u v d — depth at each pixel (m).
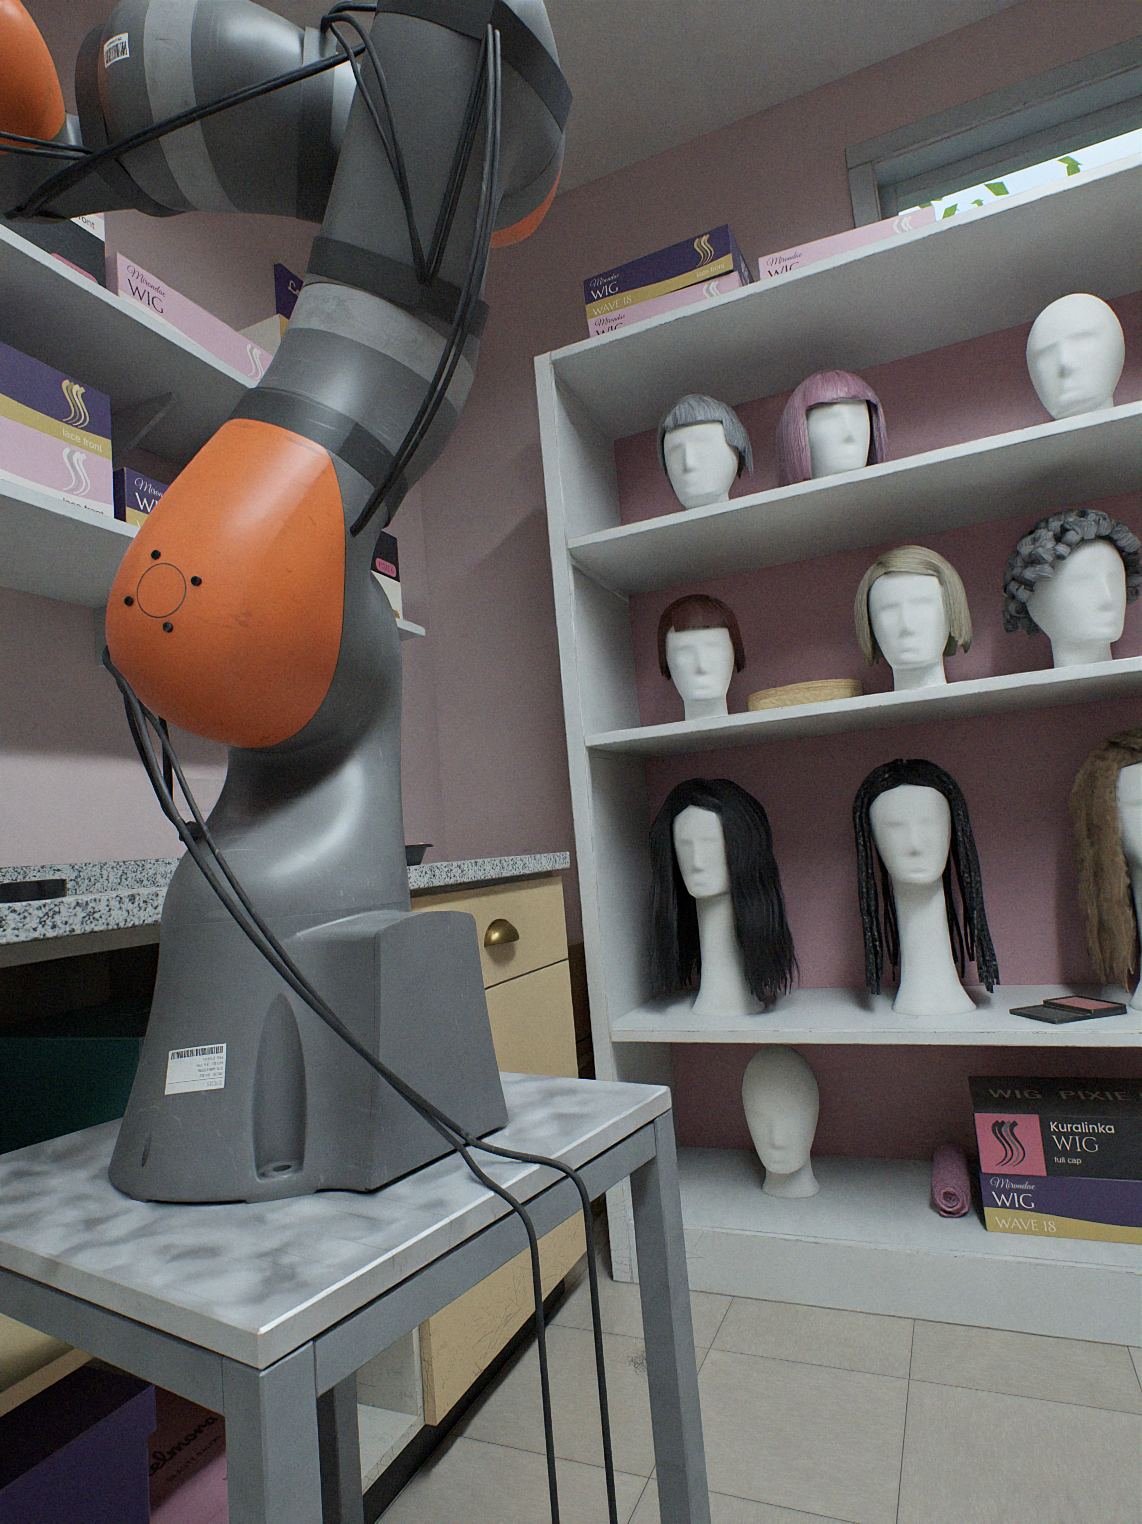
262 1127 0.524
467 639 2.430
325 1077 0.525
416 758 2.339
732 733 1.788
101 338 1.292
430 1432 1.234
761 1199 1.722
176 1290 0.400
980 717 1.854
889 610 1.626
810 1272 1.528
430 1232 0.443
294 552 0.549
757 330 1.805
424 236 0.584
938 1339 1.397
